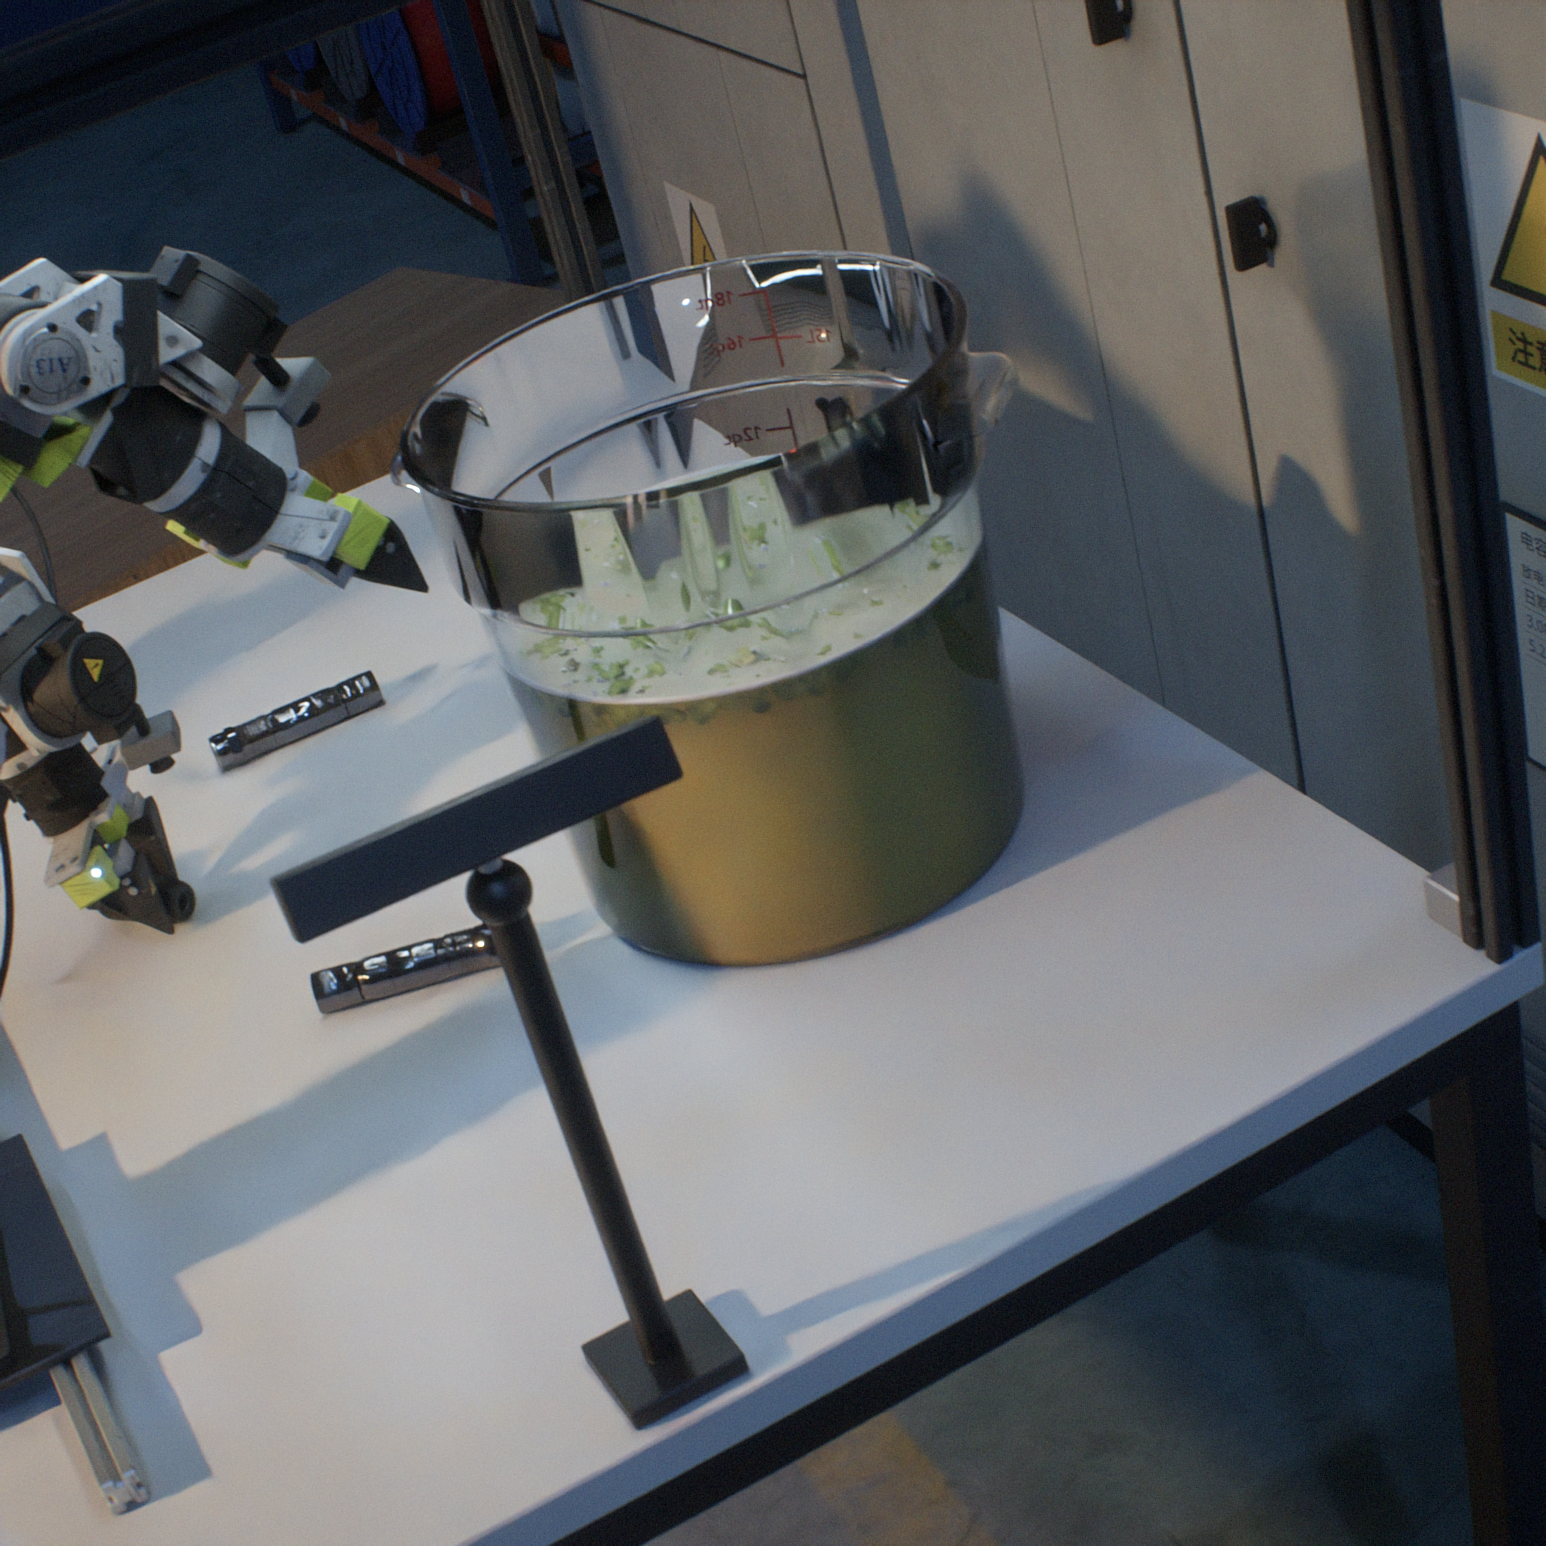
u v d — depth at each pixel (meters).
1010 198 2.248
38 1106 1.512
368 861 1.026
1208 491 2.147
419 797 1.717
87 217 6.282
